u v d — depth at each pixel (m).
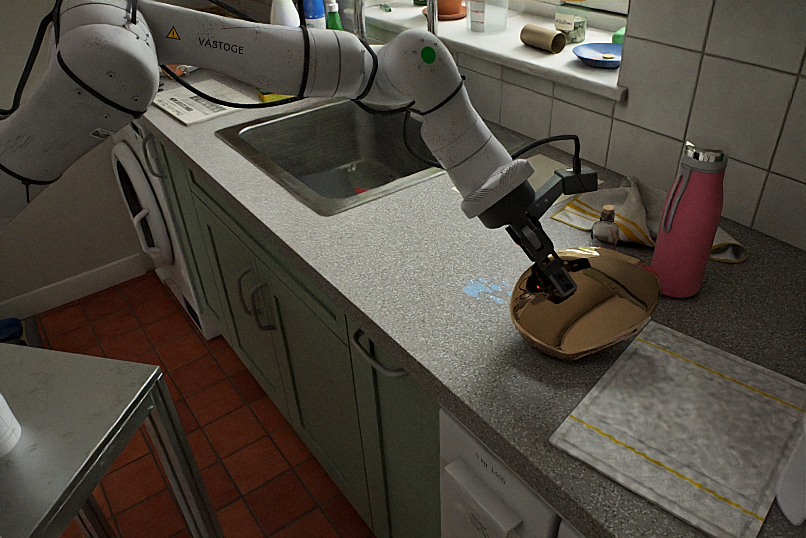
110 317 2.372
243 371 2.093
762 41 0.882
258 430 1.876
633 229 0.957
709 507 0.586
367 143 1.657
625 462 0.634
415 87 0.658
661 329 0.802
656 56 1.030
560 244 0.986
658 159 1.102
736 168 0.988
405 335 0.821
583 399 0.708
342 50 0.629
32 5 1.961
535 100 1.293
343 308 0.922
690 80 0.996
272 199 1.156
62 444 0.859
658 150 1.095
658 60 1.029
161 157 1.770
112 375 0.971
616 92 1.099
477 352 0.787
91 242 2.425
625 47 1.071
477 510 0.781
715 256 0.936
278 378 1.597
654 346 0.776
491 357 0.779
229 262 1.598
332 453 1.469
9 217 0.625
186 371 2.105
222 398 1.993
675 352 0.765
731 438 0.652
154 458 1.806
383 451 1.160
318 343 1.240
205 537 1.204
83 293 2.482
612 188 1.082
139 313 2.383
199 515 1.158
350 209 1.111
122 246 2.509
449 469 0.813
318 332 1.189
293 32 0.614
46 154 0.568
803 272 0.897
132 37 0.530
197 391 2.025
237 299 1.679
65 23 0.521
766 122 0.921
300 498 1.672
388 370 0.883
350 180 1.589
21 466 0.829
